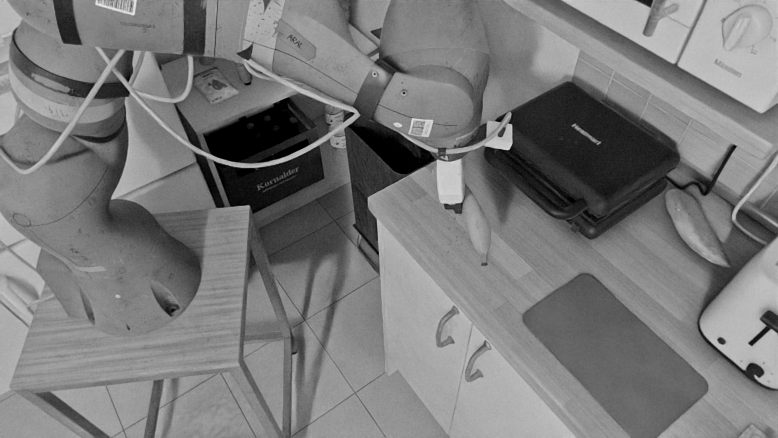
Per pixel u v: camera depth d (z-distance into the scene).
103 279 0.990
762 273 0.780
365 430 1.721
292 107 2.210
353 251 2.157
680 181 1.145
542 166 1.037
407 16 0.602
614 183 0.981
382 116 0.616
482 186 1.141
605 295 0.971
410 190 1.135
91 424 1.258
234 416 1.752
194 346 1.075
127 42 0.557
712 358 0.897
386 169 1.578
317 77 0.602
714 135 1.080
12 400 1.790
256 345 1.907
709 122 0.636
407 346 1.476
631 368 0.885
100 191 0.861
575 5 0.732
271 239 2.197
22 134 0.808
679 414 0.838
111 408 1.771
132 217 0.993
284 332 1.753
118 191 1.413
